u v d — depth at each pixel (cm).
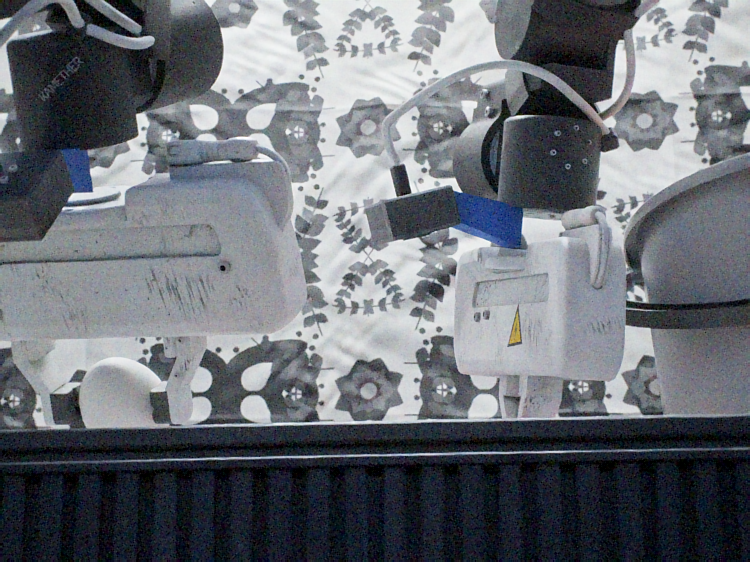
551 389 114.5
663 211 113.0
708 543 65.4
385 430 71.8
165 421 100.4
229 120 170.5
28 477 68.2
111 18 95.6
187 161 97.0
